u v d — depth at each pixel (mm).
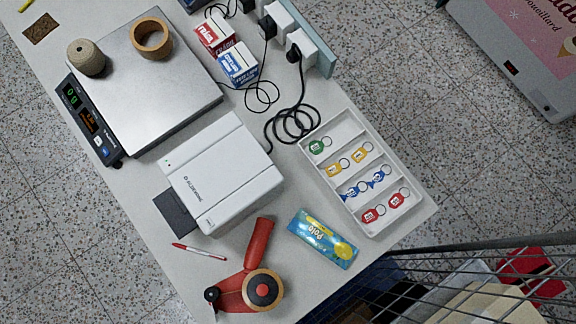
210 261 1004
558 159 2015
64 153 1984
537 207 1958
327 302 1668
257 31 1149
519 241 759
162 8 1161
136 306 1829
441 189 1971
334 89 1112
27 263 1864
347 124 1086
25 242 1885
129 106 1031
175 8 1161
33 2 1159
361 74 2103
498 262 1897
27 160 1973
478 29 2037
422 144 2022
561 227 1938
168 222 941
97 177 1960
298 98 1105
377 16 2181
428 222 1934
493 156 2013
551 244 677
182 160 891
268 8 1057
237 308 977
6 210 1917
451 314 837
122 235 1899
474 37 2092
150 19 1034
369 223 1027
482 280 925
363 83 2091
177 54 1065
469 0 1975
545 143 2033
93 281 1851
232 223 938
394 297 1331
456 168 1996
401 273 1699
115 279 1854
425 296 916
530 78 1947
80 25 1145
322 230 1001
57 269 1860
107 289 1844
